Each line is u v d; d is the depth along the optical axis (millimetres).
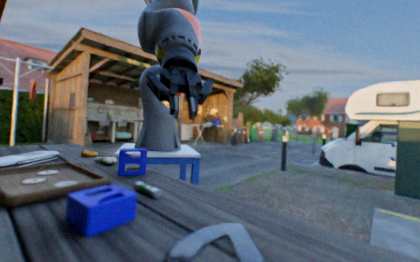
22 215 223
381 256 188
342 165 5377
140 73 7532
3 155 515
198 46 481
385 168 4820
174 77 380
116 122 7955
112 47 5425
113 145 7198
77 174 369
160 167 4322
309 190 3336
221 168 4577
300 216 2333
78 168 386
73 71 5654
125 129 8714
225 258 172
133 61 5783
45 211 236
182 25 469
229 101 9601
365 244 207
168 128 1024
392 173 4747
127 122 8769
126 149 411
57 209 242
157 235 200
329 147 5650
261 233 216
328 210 2556
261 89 26451
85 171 368
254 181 3676
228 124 9575
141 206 264
